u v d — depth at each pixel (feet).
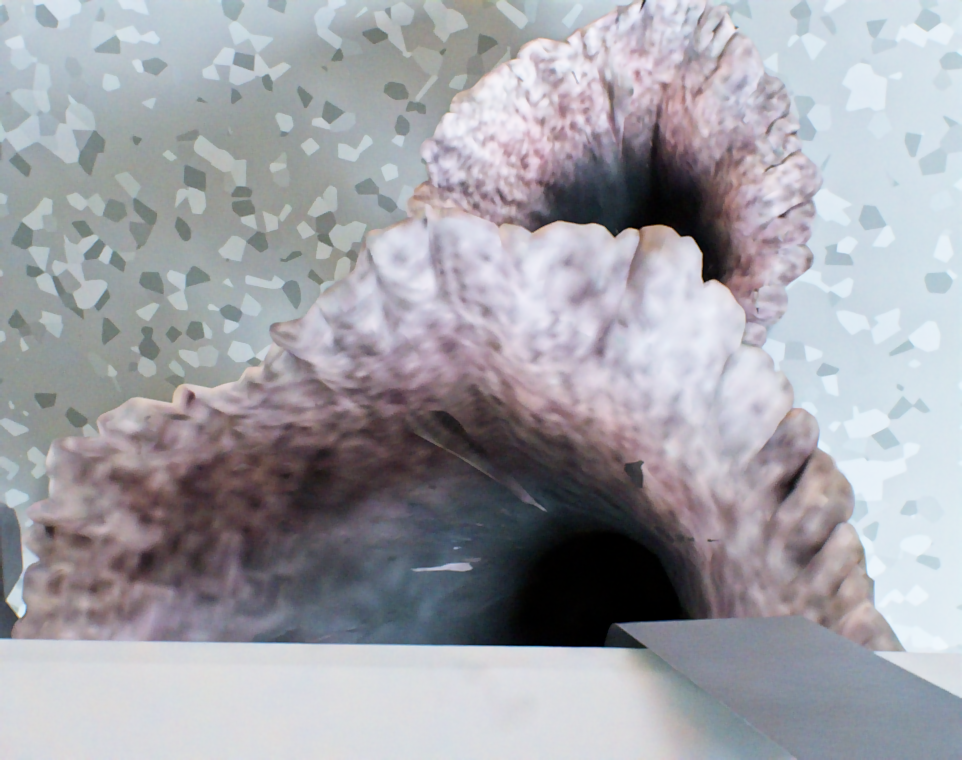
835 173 0.650
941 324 0.660
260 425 0.468
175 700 0.313
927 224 0.649
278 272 0.711
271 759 0.295
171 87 0.694
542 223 0.570
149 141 0.704
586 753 0.297
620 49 0.553
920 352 0.666
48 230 0.727
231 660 0.329
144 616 0.476
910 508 0.688
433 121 0.676
